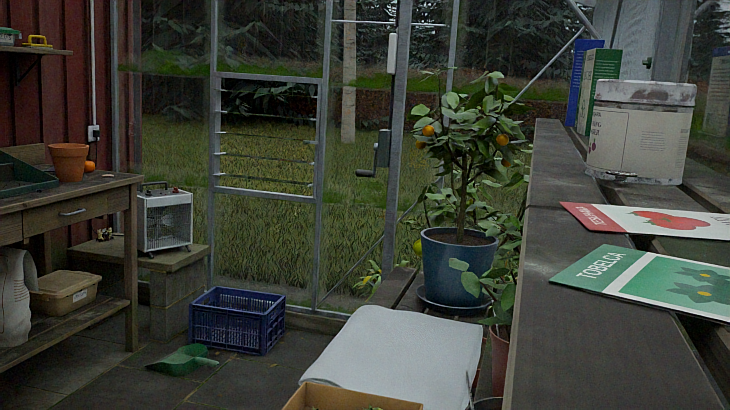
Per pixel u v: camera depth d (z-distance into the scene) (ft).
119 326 11.064
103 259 10.519
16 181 8.544
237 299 11.174
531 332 0.658
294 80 10.637
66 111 10.638
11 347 8.079
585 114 3.455
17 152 9.585
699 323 0.777
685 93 1.730
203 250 11.154
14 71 9.453
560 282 0.812
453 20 9.805
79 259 10.655
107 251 10.670
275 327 10.759
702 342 0.756
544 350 0.615
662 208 1.417
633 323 0.702
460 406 3.763
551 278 0.826
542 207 1.358
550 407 0.507
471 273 2.625
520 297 0.765
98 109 11.366
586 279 0.829
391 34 6.121
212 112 11.144
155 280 10.343
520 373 0.563
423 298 5.582
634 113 1.747
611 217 1.239
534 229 1.130
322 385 3.619
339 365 4.102
